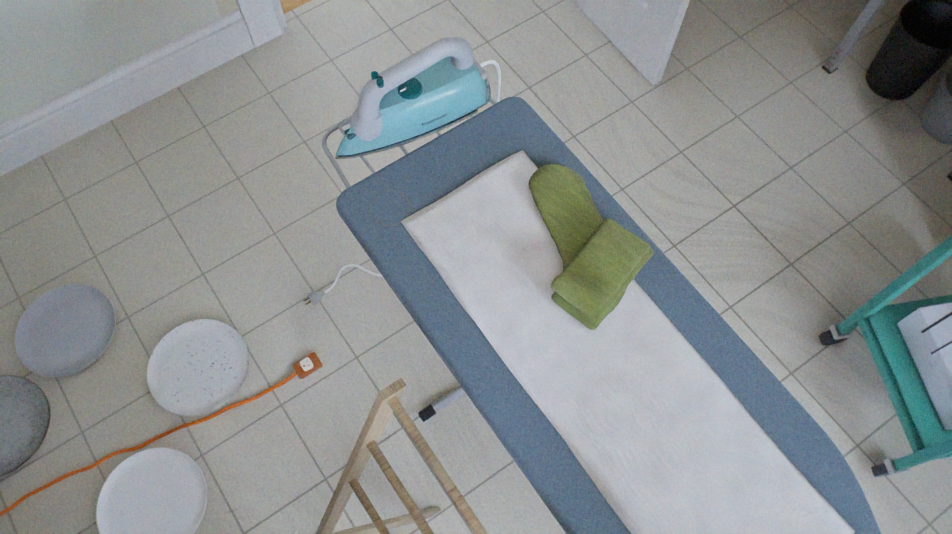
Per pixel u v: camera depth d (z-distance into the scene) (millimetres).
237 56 2474
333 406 1968
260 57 2471
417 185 1227
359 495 1109
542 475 1026
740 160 2271
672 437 1043
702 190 2228
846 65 2418
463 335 1115
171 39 2292
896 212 2186
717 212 2196
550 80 2411
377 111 1206
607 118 2345
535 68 2433
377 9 2552
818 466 1025
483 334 1115
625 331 1110
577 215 1178
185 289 2118
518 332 1111
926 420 1708
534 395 1071
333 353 2030
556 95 2386
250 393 1986
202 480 1876
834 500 1006
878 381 1973
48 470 1909
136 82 2317
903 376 1753
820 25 2491
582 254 1130
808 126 2320
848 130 2311
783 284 2095
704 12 2523
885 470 1815
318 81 2425
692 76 2409
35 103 2186
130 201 2244
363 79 2425
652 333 1109
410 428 895
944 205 2194
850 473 1021
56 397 1990
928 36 2291
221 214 2220
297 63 2457
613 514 1003
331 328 2061
